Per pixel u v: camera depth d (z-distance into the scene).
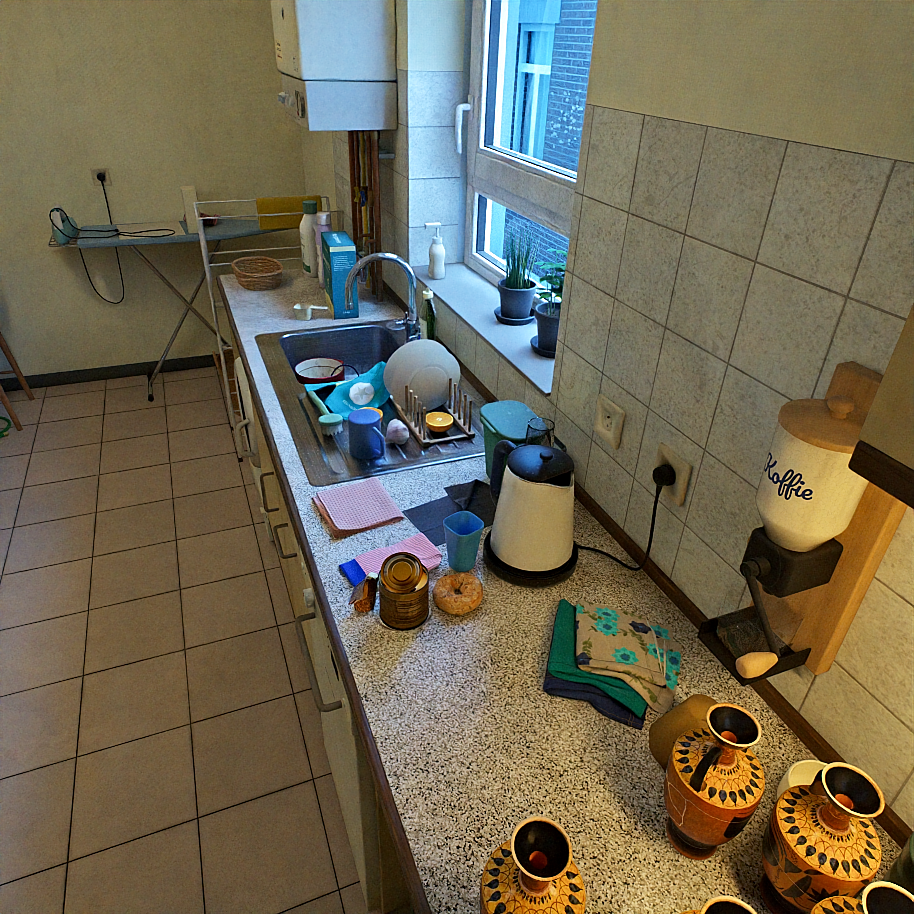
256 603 2.409
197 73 3.311
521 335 1.799
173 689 2.089
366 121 2.111
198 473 3.094
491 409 1.461
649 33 1.028
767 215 0.883
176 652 2.212
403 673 1.053
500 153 1.946
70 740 1.933
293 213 2.729
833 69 0.765
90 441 3.299
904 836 0.839
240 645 2.244
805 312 0.854
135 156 3.388
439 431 1.674
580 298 1.335
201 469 3.122
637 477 1.259
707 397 1.047
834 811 0.690
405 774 0.911
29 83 3.096
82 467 3.106
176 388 3.805
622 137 1.129
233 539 2.705
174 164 3.468
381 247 2.377
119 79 3.210
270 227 2.969
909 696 0.814
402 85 2.055
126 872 1.640
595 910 0.777
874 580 0.830
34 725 1.970
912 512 0.769
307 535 1.332
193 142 3.450
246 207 3.697
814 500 0.741
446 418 1.693
